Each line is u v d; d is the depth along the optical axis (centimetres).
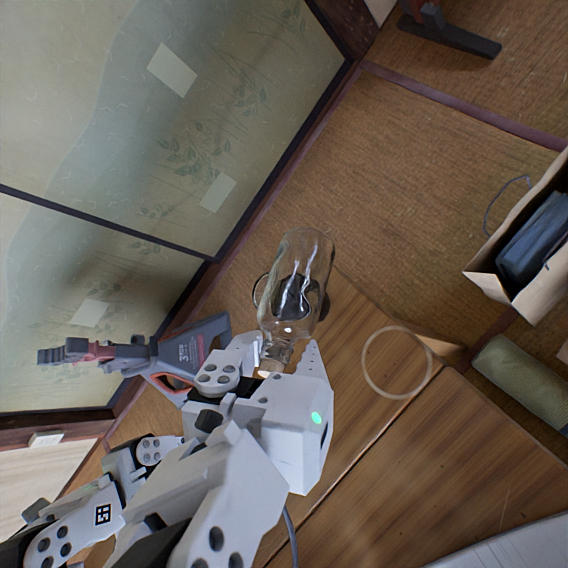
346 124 137.5
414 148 121.8
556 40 106.4
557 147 100.9
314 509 45.0
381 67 133.6
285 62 125.5
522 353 91.3
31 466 168.9
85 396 168.2
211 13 105.6
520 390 89.0
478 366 95.0
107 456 33.8
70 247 125.1
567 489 33.3
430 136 119.7
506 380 90.6
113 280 141.3
